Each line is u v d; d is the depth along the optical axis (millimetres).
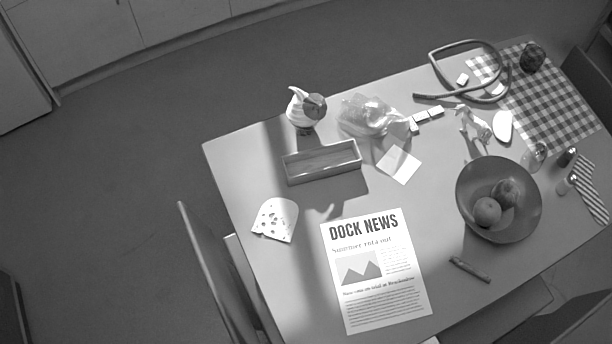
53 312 1759
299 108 1196
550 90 1390
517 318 1326
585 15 2645
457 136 1301
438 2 2610
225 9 2252
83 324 1743
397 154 1271
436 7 2588
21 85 1949
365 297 1089
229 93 2276
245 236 1164
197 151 2124
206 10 2203
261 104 2244
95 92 2296
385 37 2458
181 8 2120
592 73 1389
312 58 2381
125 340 1722
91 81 2313
